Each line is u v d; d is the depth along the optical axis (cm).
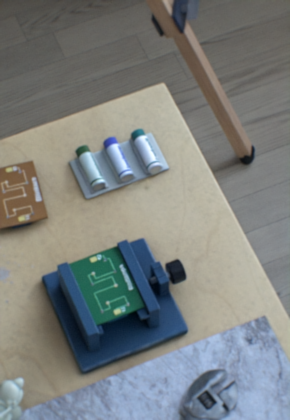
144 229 125.1
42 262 123.4
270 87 226.3
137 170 128.2
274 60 229.3
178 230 125.0
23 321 120.3
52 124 131.5
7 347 118.9
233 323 119.9
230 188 215.8
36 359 118.3
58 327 119.9
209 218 125.7
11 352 118.7
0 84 227.4
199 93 225.8
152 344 118.1
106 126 131.3
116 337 118.3
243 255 123.5
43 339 119.3
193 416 114.0
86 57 230.2
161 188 127.5
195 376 117.1
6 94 226.3
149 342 118.0
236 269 122.8
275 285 206.5
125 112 132.2
